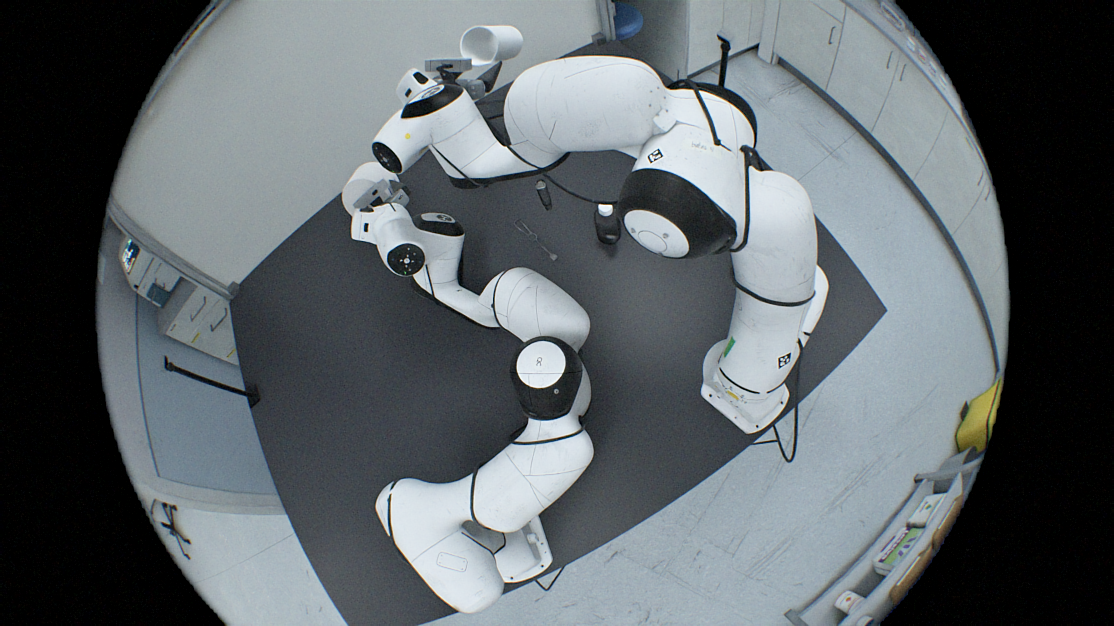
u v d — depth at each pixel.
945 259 1.535
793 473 1.443
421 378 1.051
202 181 0.896
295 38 0.776
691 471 0.869
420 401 1.031
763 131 1.975
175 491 0.825
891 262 1.619
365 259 1.205
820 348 0.895
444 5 0.964
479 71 1.243
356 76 1.008
